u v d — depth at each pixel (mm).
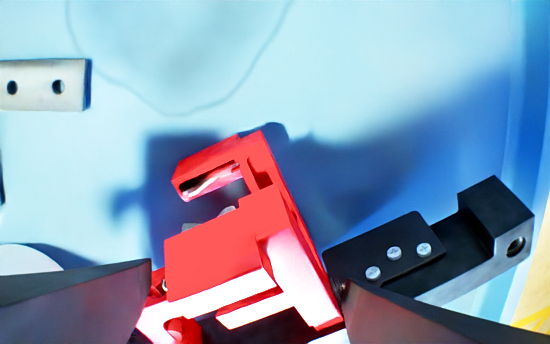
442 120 150
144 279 115
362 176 155
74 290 73
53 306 65
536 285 1372
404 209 164
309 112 142
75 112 129
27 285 64
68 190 140
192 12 122
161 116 135
